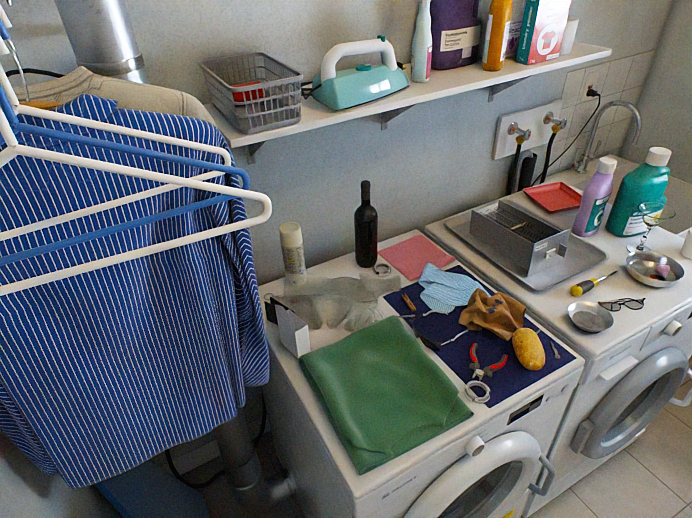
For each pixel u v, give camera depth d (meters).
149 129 0.658
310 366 1.144
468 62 1.433
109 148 0.479
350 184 1.632
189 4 1.113
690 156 2.110
